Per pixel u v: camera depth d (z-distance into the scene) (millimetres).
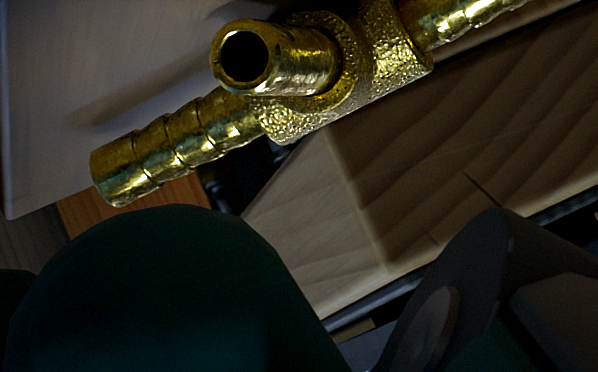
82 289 109
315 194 394
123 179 254
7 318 142
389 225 366
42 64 202
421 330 95
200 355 108
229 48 216
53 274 112
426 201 369
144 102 255
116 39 207
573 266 92
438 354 91
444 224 368
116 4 190
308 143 382
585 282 85
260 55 228
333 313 457
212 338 108
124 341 107
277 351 111
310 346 114
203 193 1095
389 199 367
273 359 111
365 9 244
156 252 110
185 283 109
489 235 94
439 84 375
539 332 80
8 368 112
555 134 379
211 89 271
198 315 108
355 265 384
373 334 560
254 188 2380
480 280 91
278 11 235
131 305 107
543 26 385
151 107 262
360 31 242
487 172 373
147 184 255
